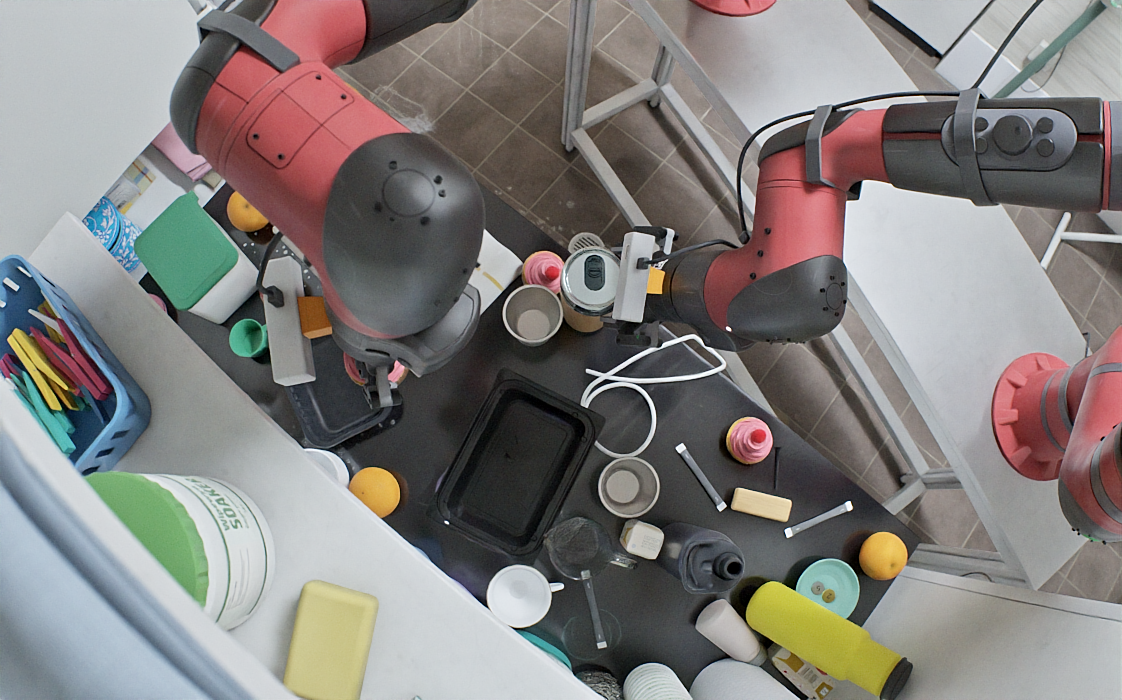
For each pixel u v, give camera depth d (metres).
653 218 2.023
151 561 0.182
